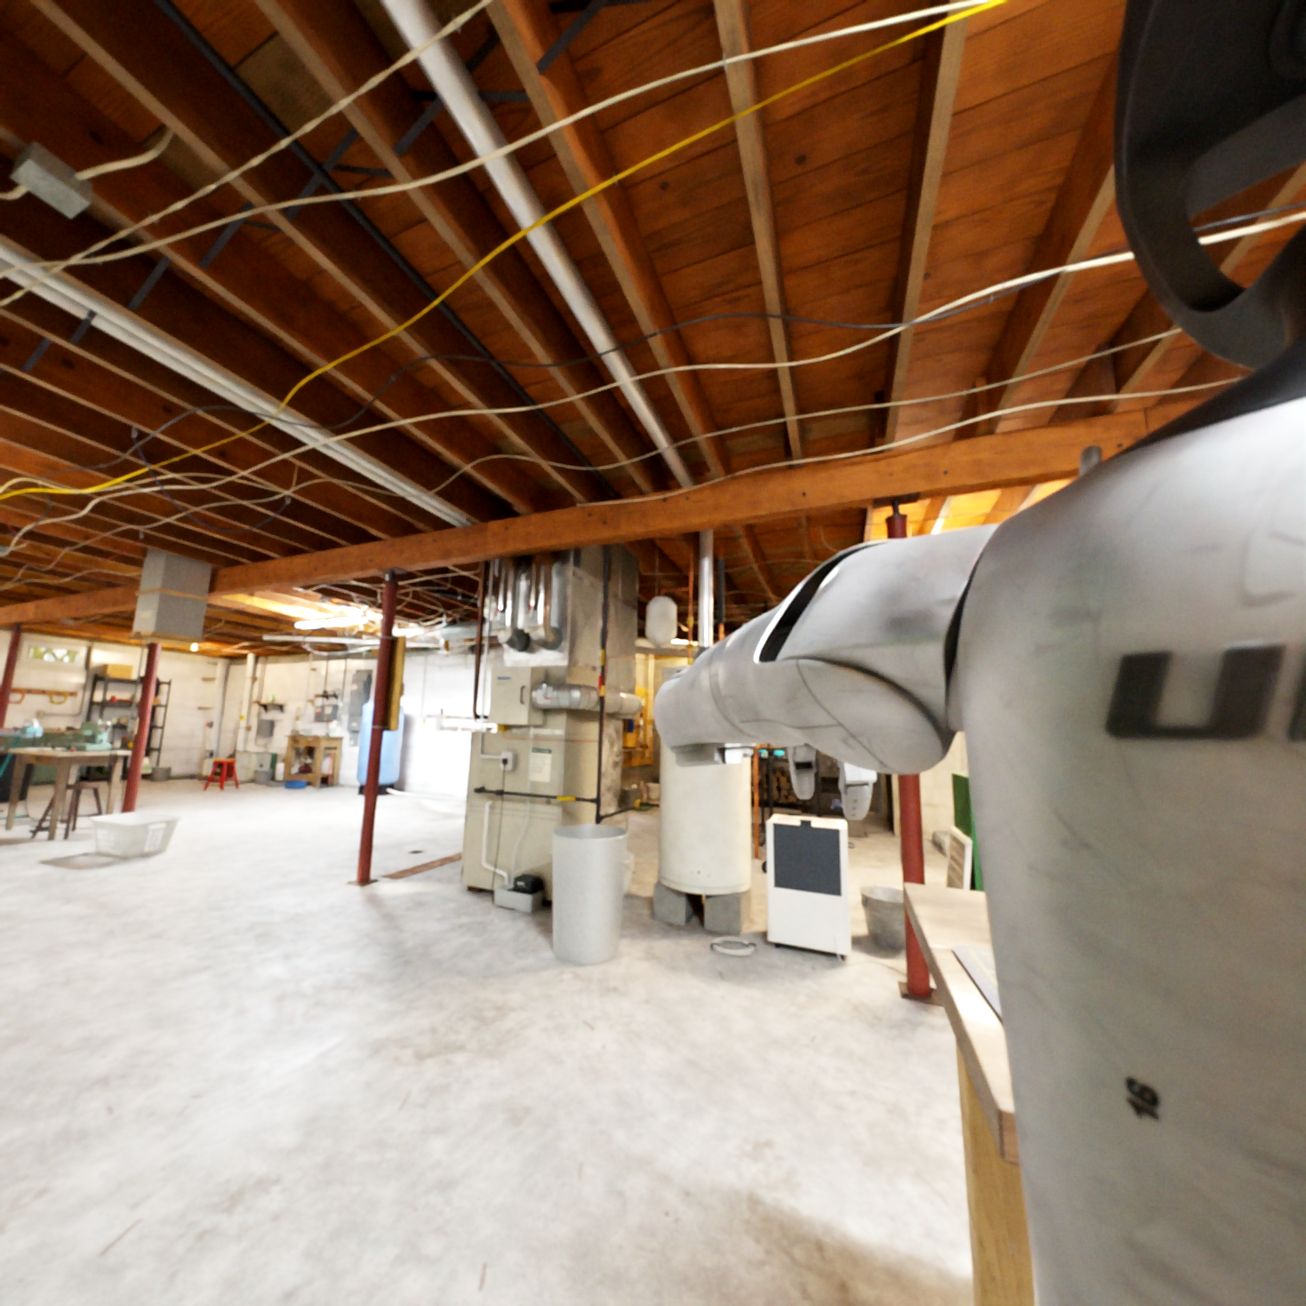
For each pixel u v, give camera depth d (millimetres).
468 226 1436
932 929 516
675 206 1513
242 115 1260
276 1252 995
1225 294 163
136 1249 994
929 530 3357
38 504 3383
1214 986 88
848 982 2163
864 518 3326
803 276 1732
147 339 1883
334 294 1856
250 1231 1035
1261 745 86
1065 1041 104
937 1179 1202
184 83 1147
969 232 1567
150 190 1407
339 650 9363
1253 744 87
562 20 1124
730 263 1693
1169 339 1671
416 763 8175
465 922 2717
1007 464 2166
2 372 2199
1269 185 1250
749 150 1164
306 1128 1303
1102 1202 98
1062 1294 104
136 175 1379
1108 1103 98
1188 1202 88
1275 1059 82
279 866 3687
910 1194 1160
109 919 2627
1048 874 108
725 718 266
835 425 2554
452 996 1963
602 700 2930
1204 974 89
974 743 130
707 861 2697
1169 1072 91
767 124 1305
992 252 1631
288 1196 1114
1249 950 85
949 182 1430
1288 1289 80
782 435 2650
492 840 3206
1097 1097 99
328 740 8647
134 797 4604
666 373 1891
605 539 2967
